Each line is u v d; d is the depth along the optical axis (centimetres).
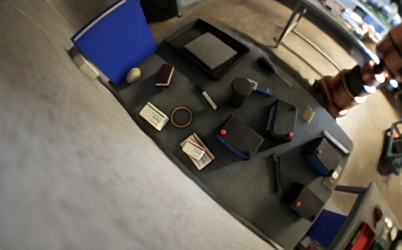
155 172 27.9
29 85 9.5
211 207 38.0
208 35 67.6
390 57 43.6
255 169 52.6
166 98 61.0
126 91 62.8
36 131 7.7
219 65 62.8
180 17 179.0
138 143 35.5
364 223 39.2
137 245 8.5
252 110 58.4
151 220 13.0
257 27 170.2
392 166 98.8
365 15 115.2
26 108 7.7
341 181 116.2
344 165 50.2
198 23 71.9
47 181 6.1
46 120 9.8
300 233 44.4
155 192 20.0
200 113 58.8
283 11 182.8
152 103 60.7
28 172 5.1
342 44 166.4
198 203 32.2
